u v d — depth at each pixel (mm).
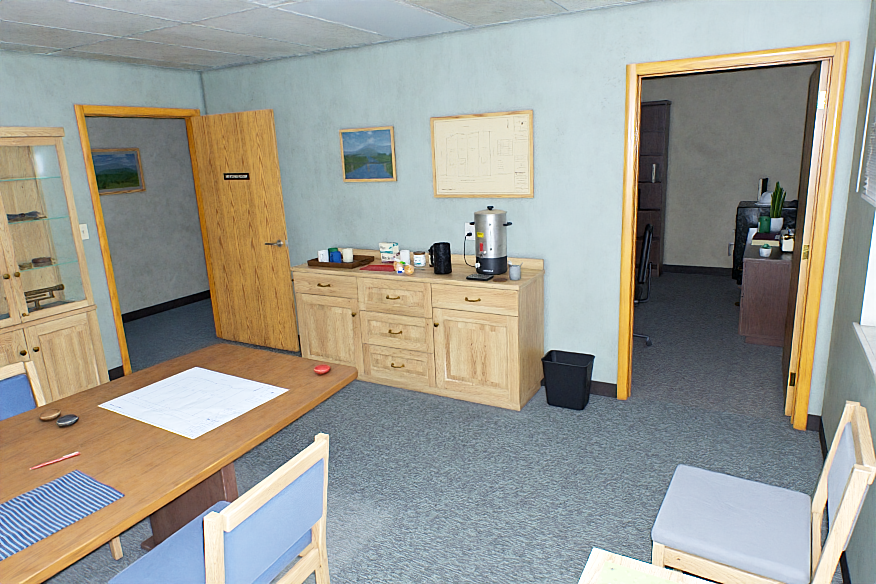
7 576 1374
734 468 2979
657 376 4166
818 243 3080
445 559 2419
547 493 2840
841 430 1850
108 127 5874
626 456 3138
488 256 3710
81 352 3913
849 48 2840
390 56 4087
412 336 3938
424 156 4138
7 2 2673
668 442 3261
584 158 3589
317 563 1883
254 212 4862
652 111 6971
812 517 1922
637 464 3056
